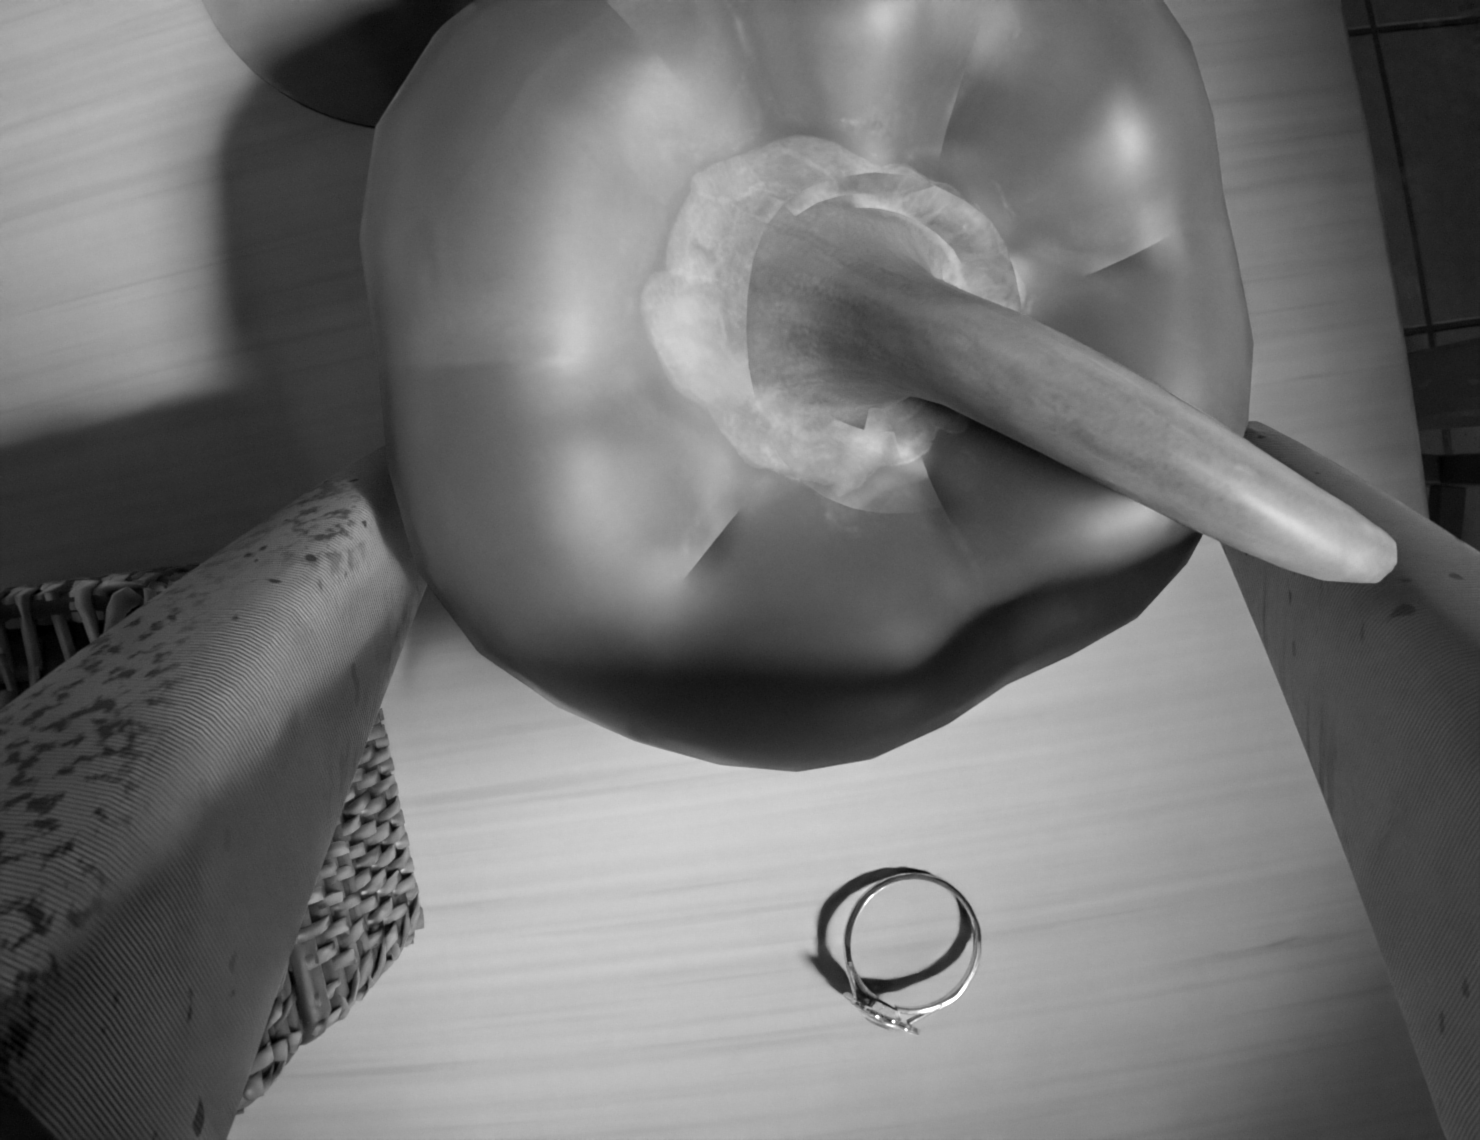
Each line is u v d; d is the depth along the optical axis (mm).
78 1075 55
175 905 66
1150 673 150
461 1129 163
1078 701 151
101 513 161
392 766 157
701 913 157
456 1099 163
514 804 159
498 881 160
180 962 66
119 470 160
